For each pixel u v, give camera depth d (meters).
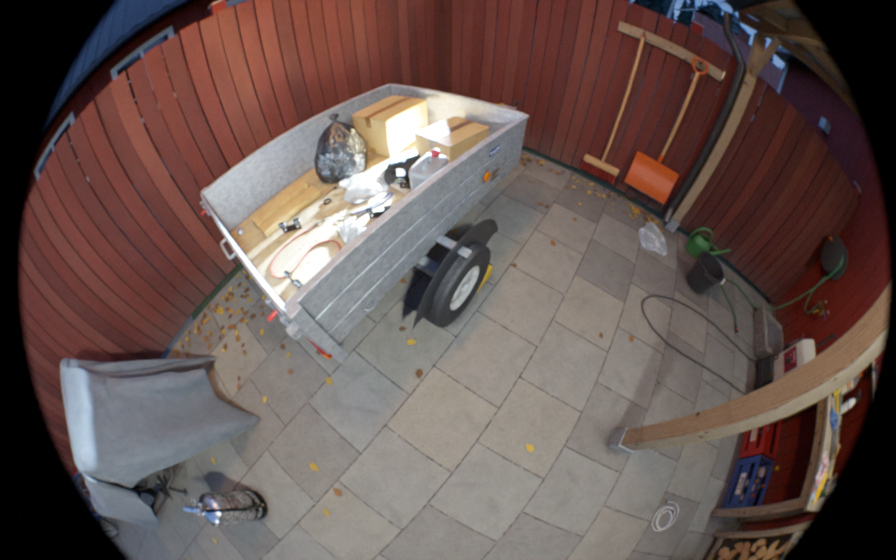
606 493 0.929
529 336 1.460
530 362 1.374
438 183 0.959
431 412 1.222
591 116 1.886
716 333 1.410
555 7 1.304
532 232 1.907
